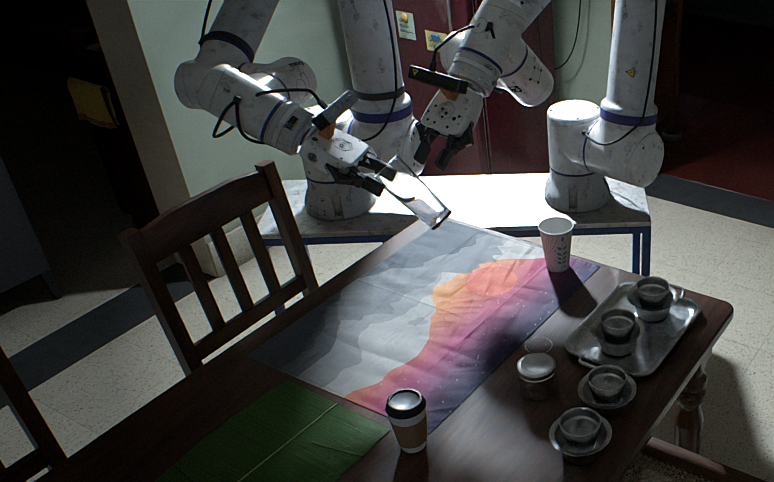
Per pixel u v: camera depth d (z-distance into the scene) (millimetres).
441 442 1435
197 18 2775
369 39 2075
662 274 3244
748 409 2623
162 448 1405
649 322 1729
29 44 5035
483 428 1465
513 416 1492
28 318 2909
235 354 1614
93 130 3143
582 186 2390
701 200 3751
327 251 3319
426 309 1750
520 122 3431
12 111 4398
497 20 1662
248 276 3160
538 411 1505
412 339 1666
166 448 1405
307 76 1711
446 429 1461
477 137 3202
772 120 4522
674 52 4017
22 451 2388
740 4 5873
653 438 1867
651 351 1651
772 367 2796
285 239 2035
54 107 4448
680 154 4140
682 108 4628
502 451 1421
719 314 1764
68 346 2788
